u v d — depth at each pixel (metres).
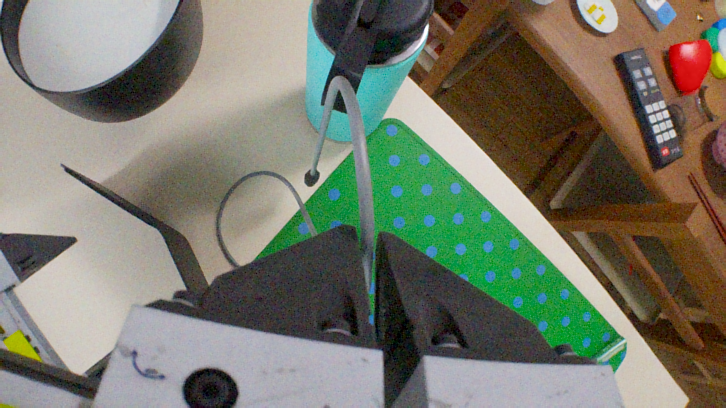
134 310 0.067
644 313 0.828
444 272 0.115
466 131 1.278
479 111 1.291
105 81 0.269
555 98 1.334
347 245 0.119
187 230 0.410
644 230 0.520
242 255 0.414
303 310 0.082
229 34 0.438
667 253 0.851
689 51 0.558
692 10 0.624
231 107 0.429
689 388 1.290
